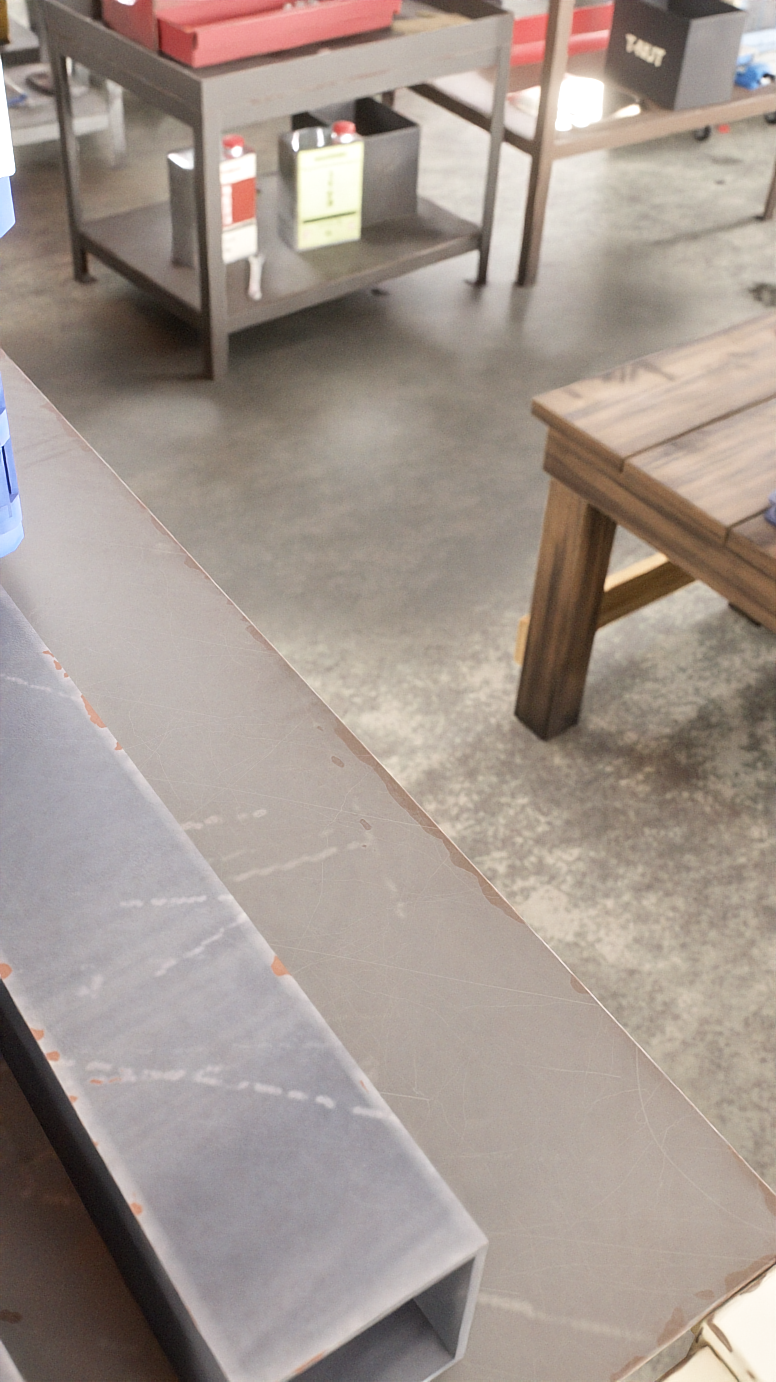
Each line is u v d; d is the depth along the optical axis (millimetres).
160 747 498
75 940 357
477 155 4307
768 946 2075
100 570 572
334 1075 332
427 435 3083
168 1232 301
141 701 515
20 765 402
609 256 3821
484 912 450
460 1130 392
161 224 3476
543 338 3449
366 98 3607
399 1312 350
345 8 3108
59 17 3074
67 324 3365
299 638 2542
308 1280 295
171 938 359
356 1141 320
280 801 482
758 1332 354
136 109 4432
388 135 3408
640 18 3618
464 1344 340
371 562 2725
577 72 3818
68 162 3315
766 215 4047
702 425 1985
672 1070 1906
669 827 2244
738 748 2390
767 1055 1933
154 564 577
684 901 2131
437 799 2261
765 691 2505
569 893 2129
